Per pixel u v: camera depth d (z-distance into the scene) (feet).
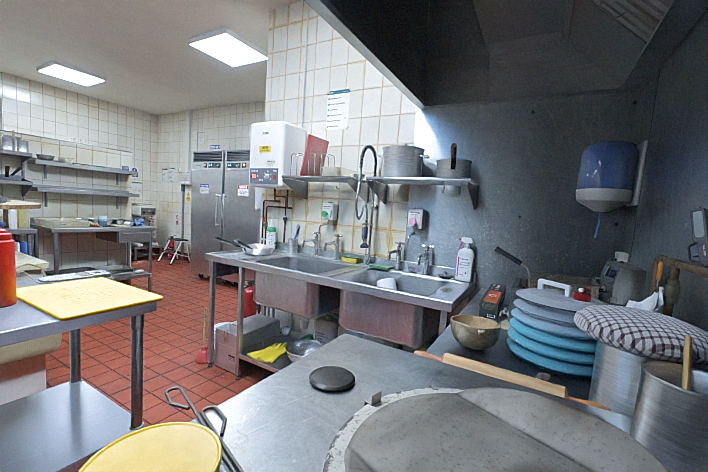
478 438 1.753
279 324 8.986
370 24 4.966
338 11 3.964
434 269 7.167
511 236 6.452
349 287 5.884
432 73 7.029
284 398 2.167
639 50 4.401
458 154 6.873
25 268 5.748
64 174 12.135
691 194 3.180
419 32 6.677
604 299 4.048
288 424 1.914
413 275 7.092
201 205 16.205
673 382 1.933
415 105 7.279
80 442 3.666
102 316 3.409
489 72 6.471
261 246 8.879
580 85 5.754
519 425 1.850
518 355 3.322
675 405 1.654
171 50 12.234
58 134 18.014
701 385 1.853
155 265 19.471
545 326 3.146
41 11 10.156
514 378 2.636
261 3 8.943
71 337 4.685
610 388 2.407
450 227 7.034
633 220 5.050
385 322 5.795
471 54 6.620
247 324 8.505
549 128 6.043
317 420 1.969
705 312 2.662
